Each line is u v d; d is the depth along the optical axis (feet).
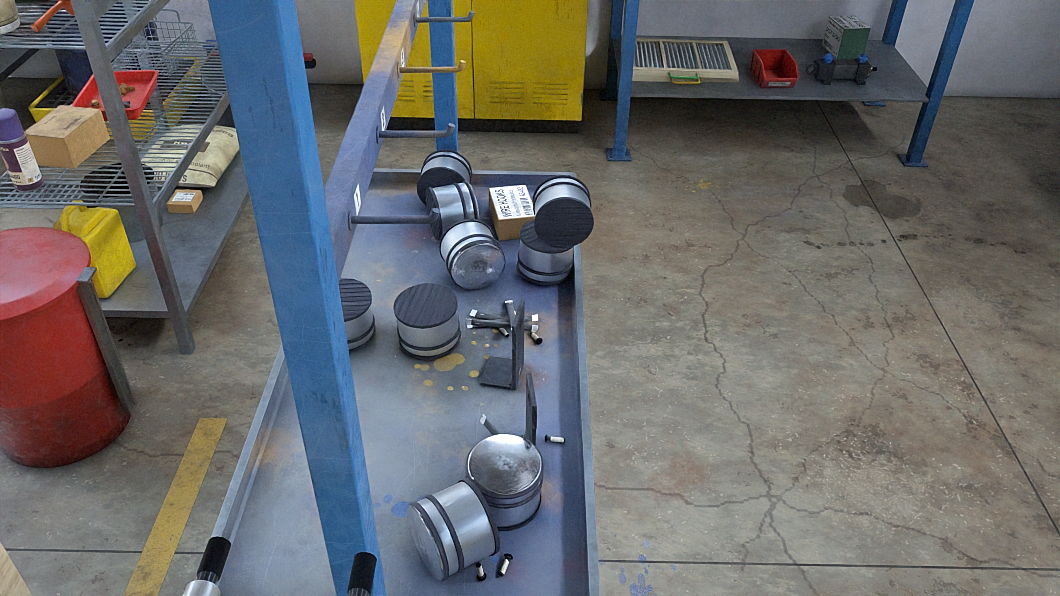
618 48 11.315
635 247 9.250
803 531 6.397
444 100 5.229
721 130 11.404
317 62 12.150
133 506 6.477
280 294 2.035
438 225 4.891
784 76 10.671
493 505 3.348
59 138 7.209
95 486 6.619
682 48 11.058
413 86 10.968
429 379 4.137
